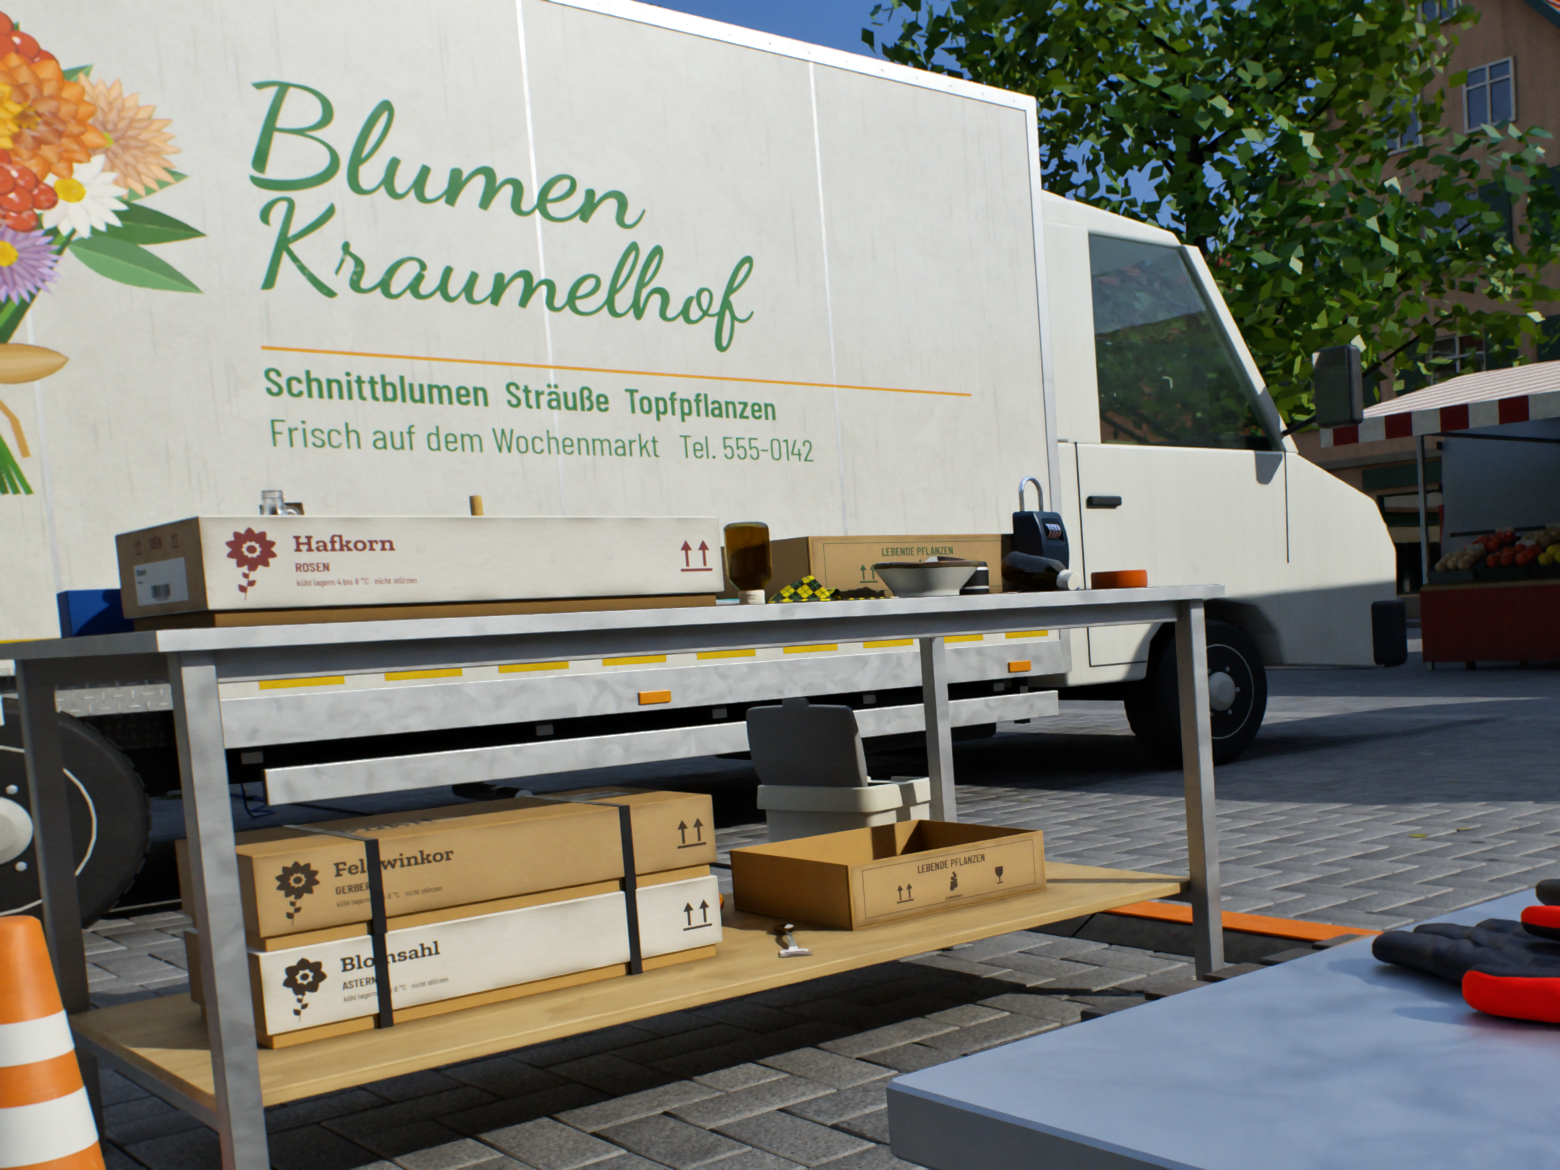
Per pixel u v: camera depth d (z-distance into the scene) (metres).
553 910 2.062
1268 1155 0.581
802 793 3.097
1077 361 5.665
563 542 1.855
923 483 5.094
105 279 3.536
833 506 4.860
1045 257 5.429
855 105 4.895
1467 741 6.708
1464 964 0.798
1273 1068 0.688
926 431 5.099
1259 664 6.378
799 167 4.761
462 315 4.078
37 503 3.454
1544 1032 0.721
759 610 1.998
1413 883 3.565
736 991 2.057
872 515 4.960
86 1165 1.583
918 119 5.060
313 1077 1.715
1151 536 5.928
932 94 5.096
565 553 1.856
